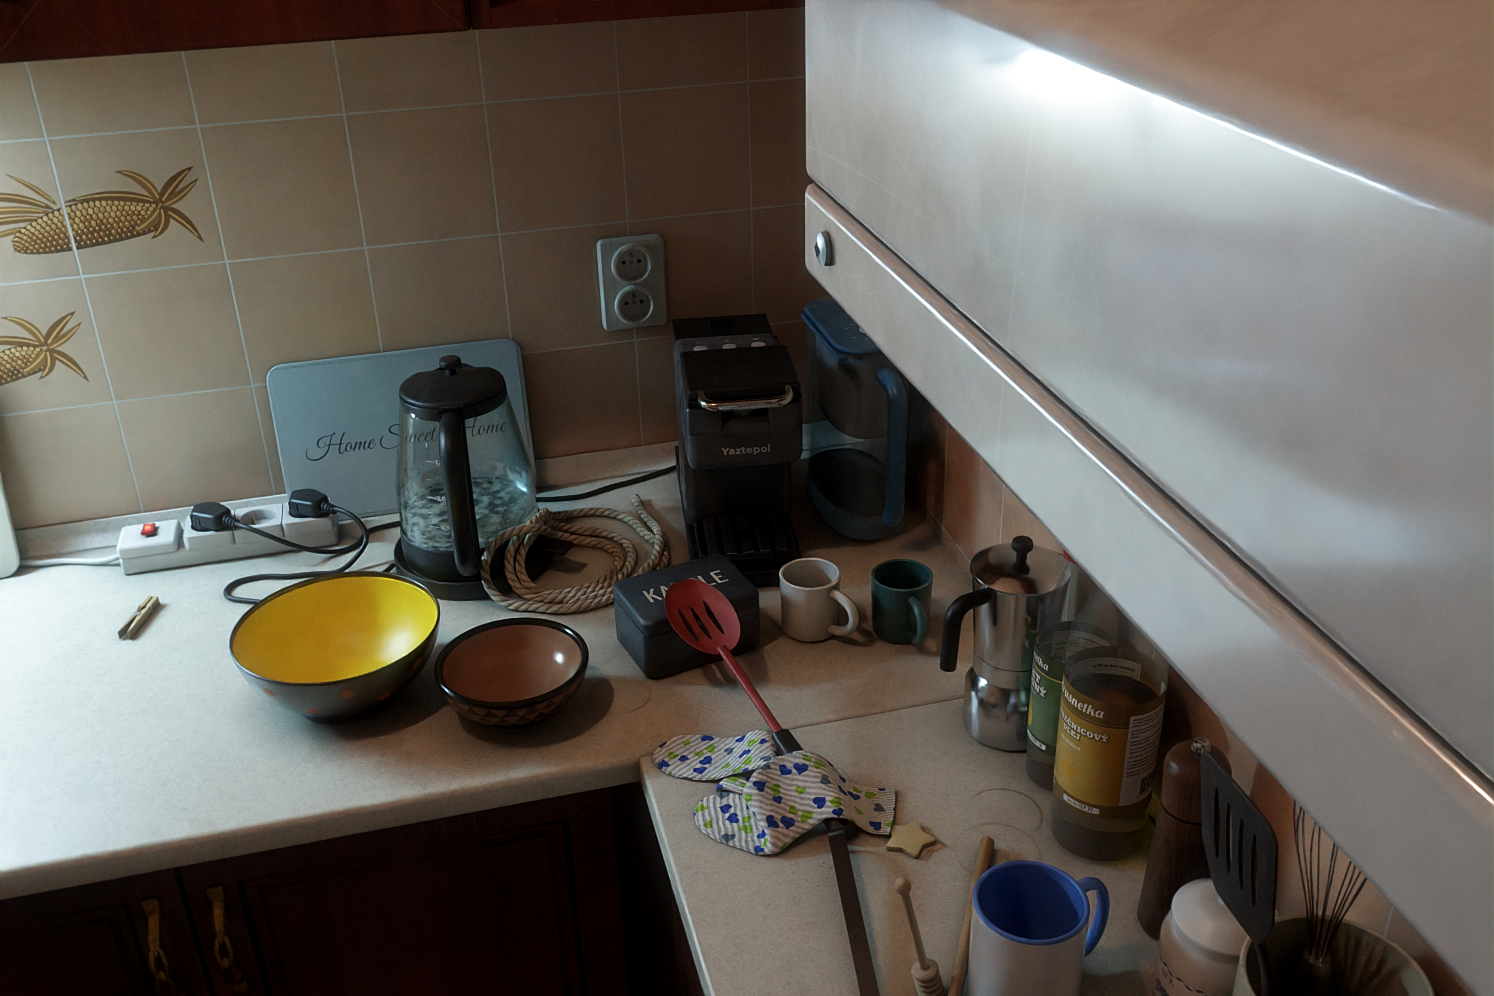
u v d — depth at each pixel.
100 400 1.623
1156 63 0.169
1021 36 0.201
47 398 1.607
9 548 1.612
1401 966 0.875
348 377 1.675
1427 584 0.133
